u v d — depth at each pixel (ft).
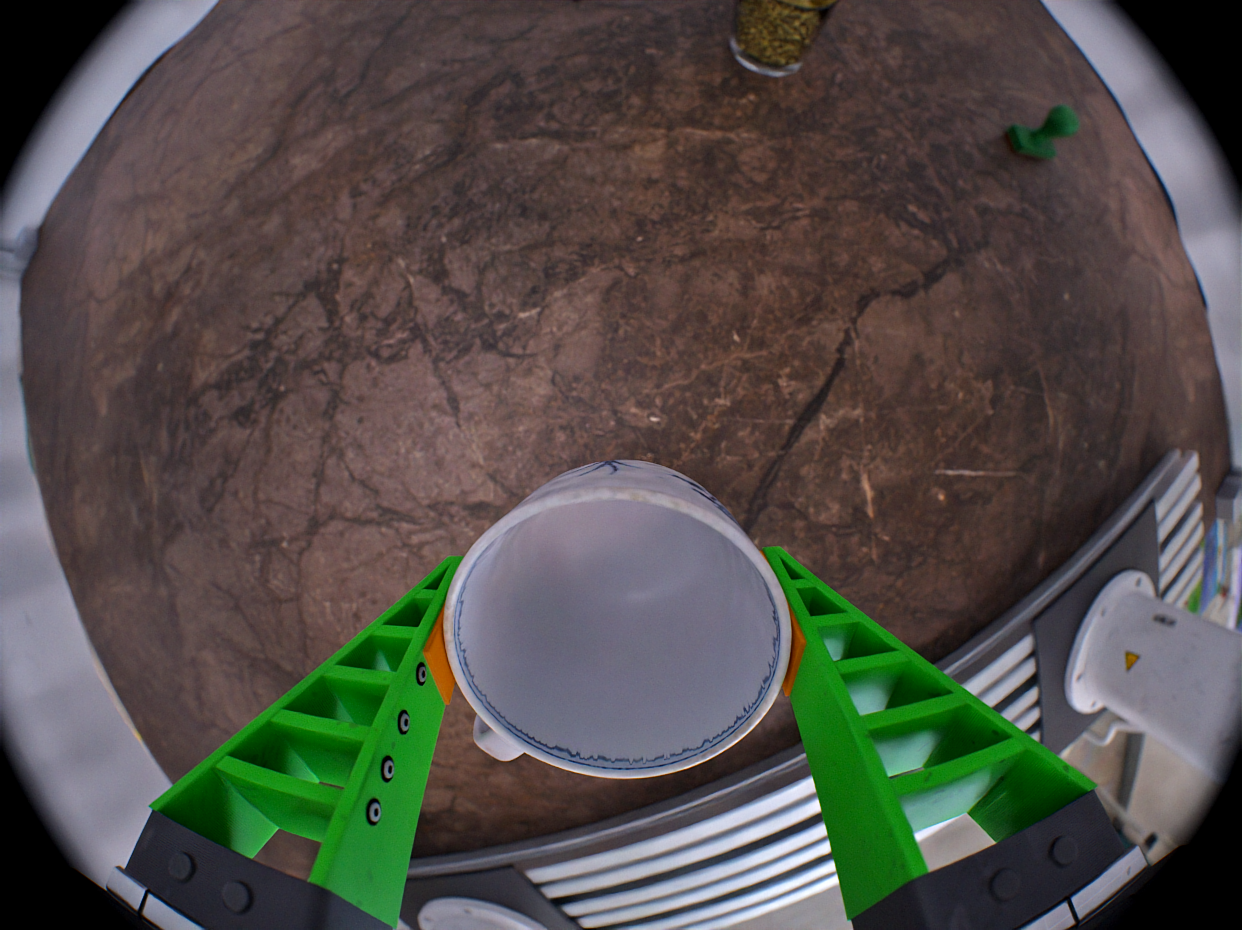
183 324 0.955
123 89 0.842
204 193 0.917
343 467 0.972
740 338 0.920
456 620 0.268
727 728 0.279
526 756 1.023
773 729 0.996
